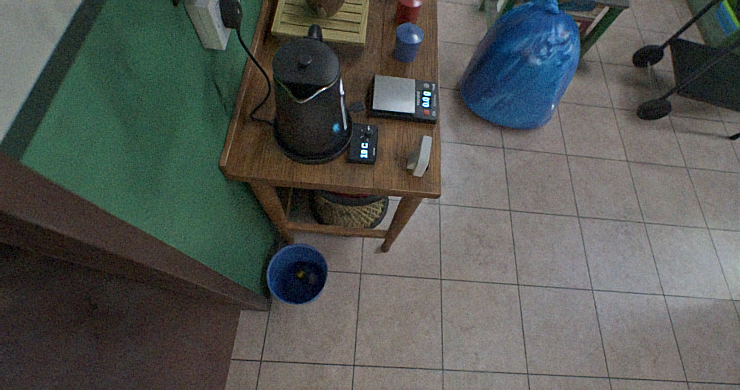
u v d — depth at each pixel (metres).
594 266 1.546
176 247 0.561
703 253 1.637
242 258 0.930
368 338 1.321
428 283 1.431
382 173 0.779
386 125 0.831
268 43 0.890
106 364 1.192
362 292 1.386
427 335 1.350
